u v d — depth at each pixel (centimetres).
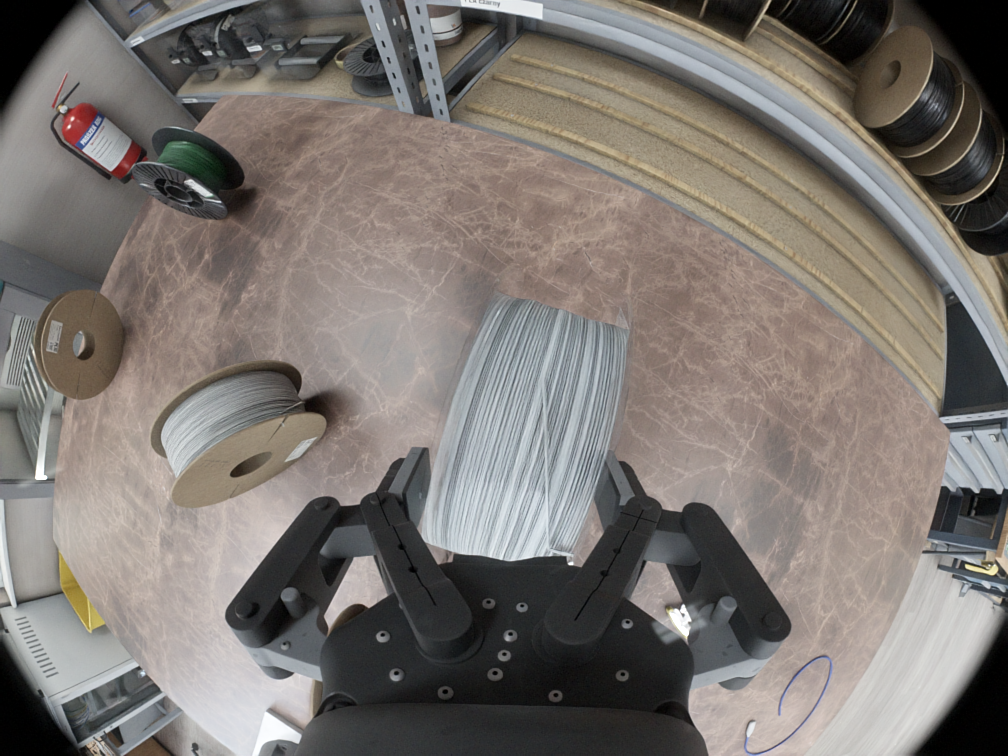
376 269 46.5
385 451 43.1
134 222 52.1
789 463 40.6
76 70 30.6
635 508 10.9
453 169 48.4
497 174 47.9
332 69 68.3
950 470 57.6
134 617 39.5
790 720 32.5
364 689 5.2
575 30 64.1
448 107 63.6
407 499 12.2
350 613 32.4
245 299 47.0
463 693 5.3
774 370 42.5
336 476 42.8
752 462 40.9
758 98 29.0
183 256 49.2
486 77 64.7
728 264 44.9
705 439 41.7
